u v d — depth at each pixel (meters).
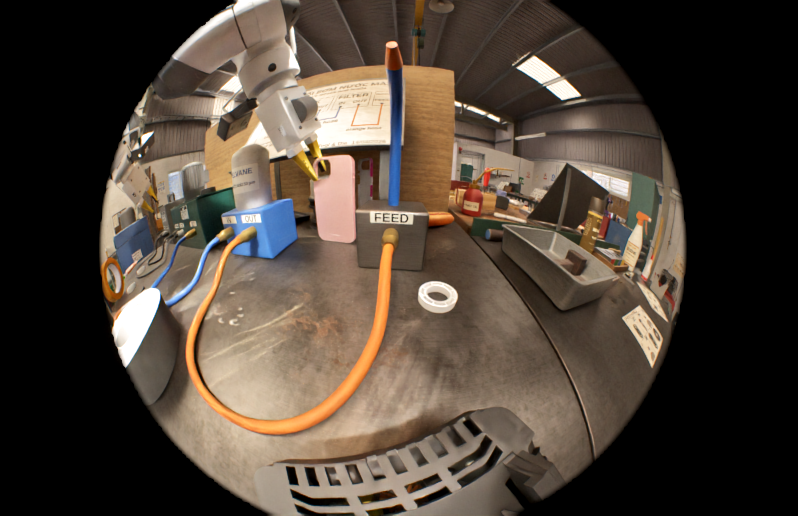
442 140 0.422
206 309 0.108
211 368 0.060
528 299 0.193
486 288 0.192
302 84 0.335
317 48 2.138
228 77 1.390
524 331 0.124
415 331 0.138
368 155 0.455
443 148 0.433
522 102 3.700
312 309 0.154
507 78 2.768
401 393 0.087
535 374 0.080
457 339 0.128
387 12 1.119
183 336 0.066
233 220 0.208
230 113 0.131
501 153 4.975
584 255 0.223
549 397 0.056
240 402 0.051
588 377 0.056
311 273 0.211
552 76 1.413
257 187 0.210
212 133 0.364
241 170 0.180
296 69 0.117
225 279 0.172
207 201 0.224
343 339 0.126
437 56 2.906
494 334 0.128
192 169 0.216
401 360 0.112
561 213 0.401
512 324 0.135
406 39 2.280
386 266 0.147
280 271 0.209
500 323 0.139
